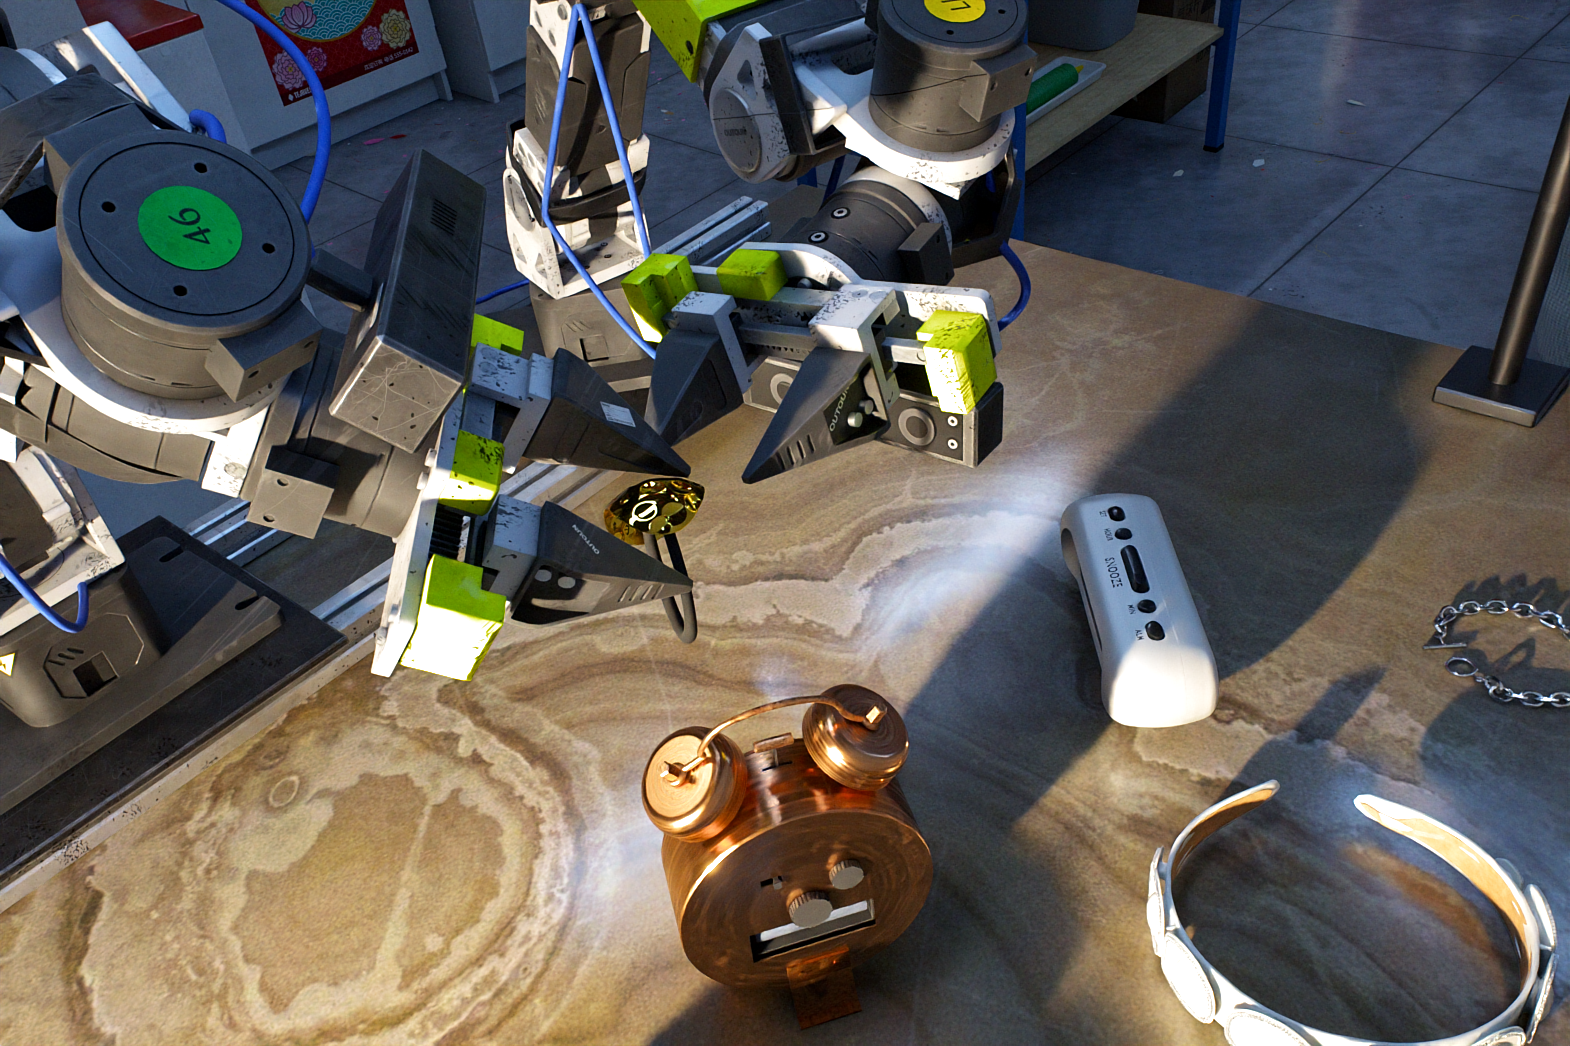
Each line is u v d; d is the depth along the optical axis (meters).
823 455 0.494
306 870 0.687
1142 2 2.903
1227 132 2.950
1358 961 0.586
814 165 0.616
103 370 0.367
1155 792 0.664
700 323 0.536
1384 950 0.589
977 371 0.490
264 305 0.347
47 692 0.713
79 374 0.365
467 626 0.389
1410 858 0.622
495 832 0.691
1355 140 2.846
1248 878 0.622
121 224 0.337
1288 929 0.600
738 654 0.772
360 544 0.893
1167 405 0.915
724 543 0.852
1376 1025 0.564
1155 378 0.941
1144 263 2.561
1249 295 2.429
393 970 0.635
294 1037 0.615
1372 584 0.761
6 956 0.669
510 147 0.866
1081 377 0.953
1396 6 3.367
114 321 0.342
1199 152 2.893
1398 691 0.699
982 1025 0.580
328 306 2.787
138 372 0.361
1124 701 0.663
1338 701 0.698
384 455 0.421
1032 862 0.640
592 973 0.621
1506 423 0.859
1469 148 2.756
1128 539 0.730
